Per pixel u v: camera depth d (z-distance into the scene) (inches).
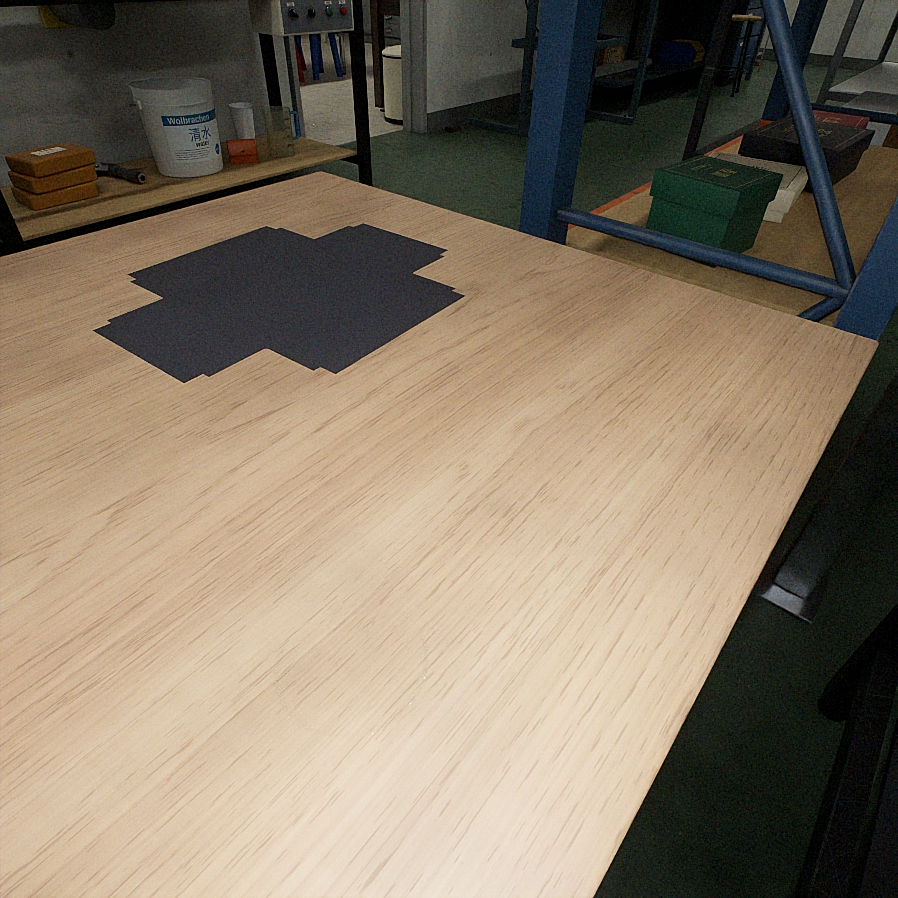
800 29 46.84
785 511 11.79
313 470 12.34
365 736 8.23
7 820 7.33
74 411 13.66
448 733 8.29
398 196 25.97
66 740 8.08
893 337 67.82
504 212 96.56
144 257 20.32
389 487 12.02
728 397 14.79
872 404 57.44
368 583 10.20
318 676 8.88
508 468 12.55
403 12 123.02
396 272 19.90
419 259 20.77
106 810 7.45
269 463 12.47
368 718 8.42
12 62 75.32
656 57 192.05
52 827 7.29
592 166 118.67
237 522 11.19
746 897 27.04
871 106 83.75
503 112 154.62
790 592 39.75
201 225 22.72
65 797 7.55
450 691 8.76
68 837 7.21
